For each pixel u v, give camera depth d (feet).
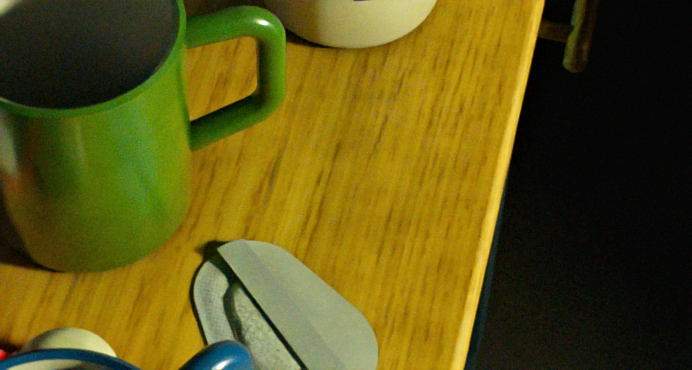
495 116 2.204
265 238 2.076
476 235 2.086
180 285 2.031
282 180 2.131
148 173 1.922
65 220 1.937
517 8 2.323
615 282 5.635
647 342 5.494
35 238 1.983
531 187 5.871
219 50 2.263
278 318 1.992
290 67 2.247
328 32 2.232
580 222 5.784
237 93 2.218
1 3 1.954
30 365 1.605
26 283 2.028
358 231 2.086
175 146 1.946
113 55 2.071
